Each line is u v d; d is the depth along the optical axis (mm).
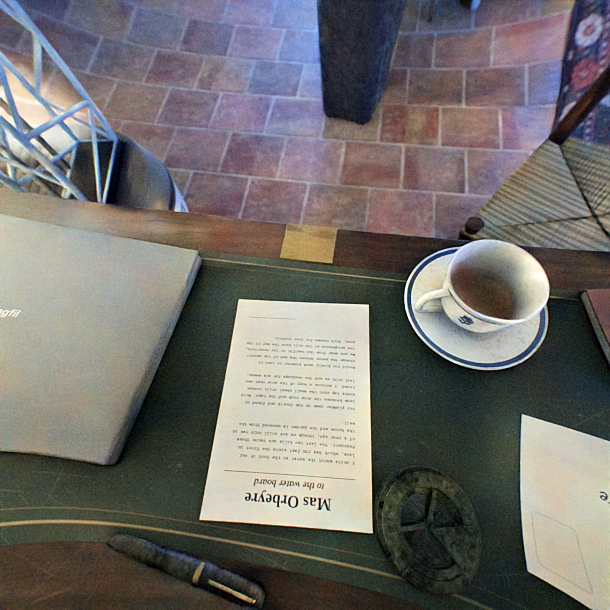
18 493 318
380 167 1478
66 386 331
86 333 353
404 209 1382
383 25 1236
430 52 1773
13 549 304
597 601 279
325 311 377
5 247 399
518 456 313
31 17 1893
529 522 293
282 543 292
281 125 1606
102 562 294
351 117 1562
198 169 1511
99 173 1012
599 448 315
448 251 386
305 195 1433
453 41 1792
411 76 1709
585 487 303
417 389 339
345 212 1388
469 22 1833
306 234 422
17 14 890
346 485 307
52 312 364
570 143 881
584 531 292
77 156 1101
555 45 1710
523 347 339
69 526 305
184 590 283
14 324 360
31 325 358
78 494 314
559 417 325
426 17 1876
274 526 297
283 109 1651
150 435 331
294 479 310
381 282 390
